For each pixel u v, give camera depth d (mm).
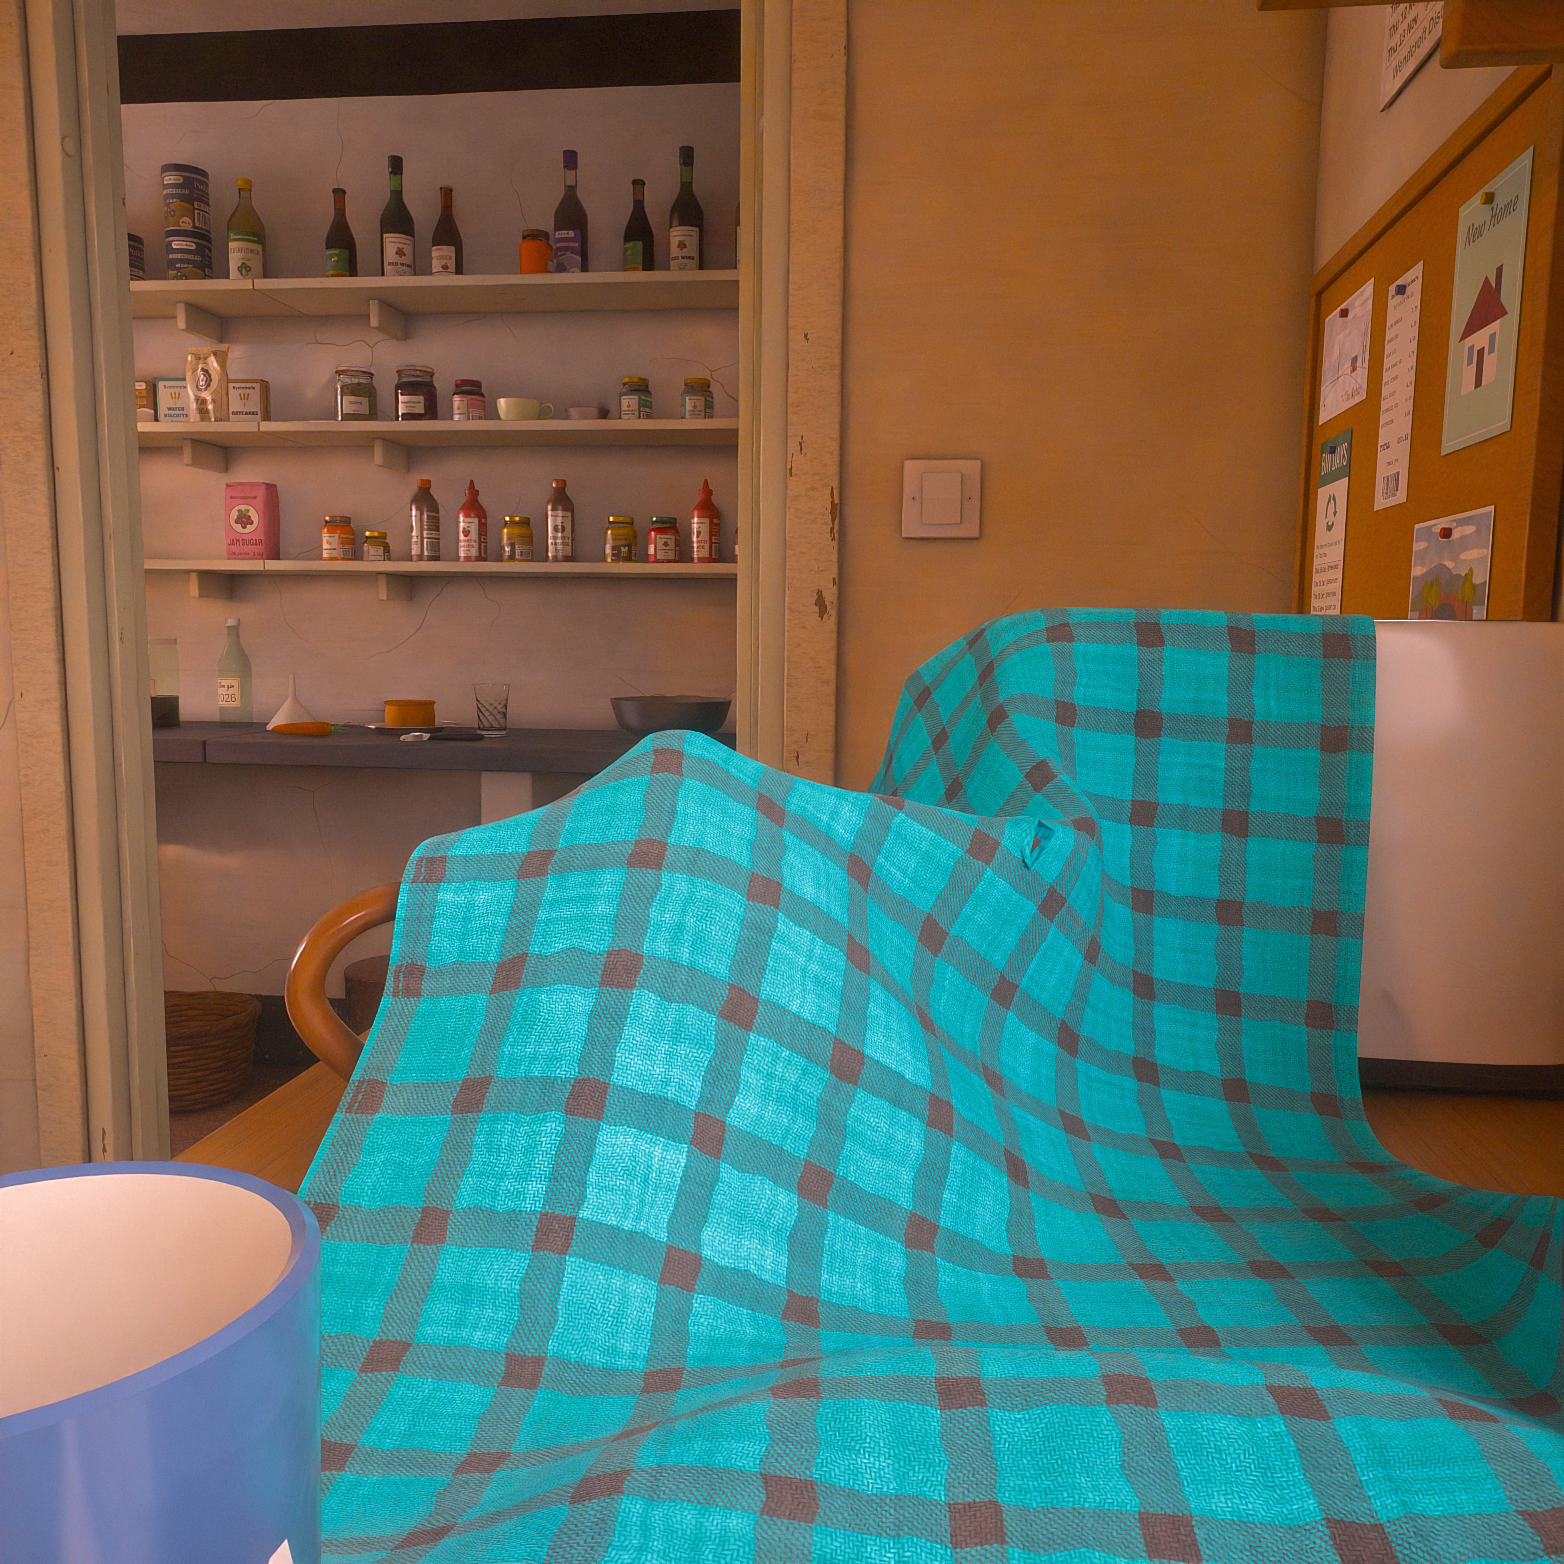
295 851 3233
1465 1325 348
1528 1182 445
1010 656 532
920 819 436
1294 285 1382
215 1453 165
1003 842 441
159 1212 217
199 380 2939
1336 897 506
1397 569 1033
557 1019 363
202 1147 460
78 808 1628
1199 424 1408
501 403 2872
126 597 1649
